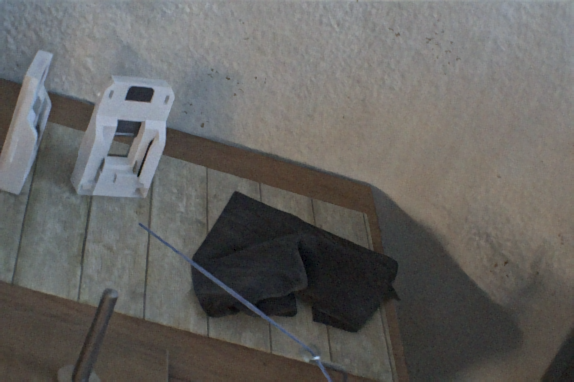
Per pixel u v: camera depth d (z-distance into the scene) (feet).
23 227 4.550
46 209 4.686
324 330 4.671
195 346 4.360
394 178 5.748
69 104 5.364
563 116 5.640
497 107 5.605
